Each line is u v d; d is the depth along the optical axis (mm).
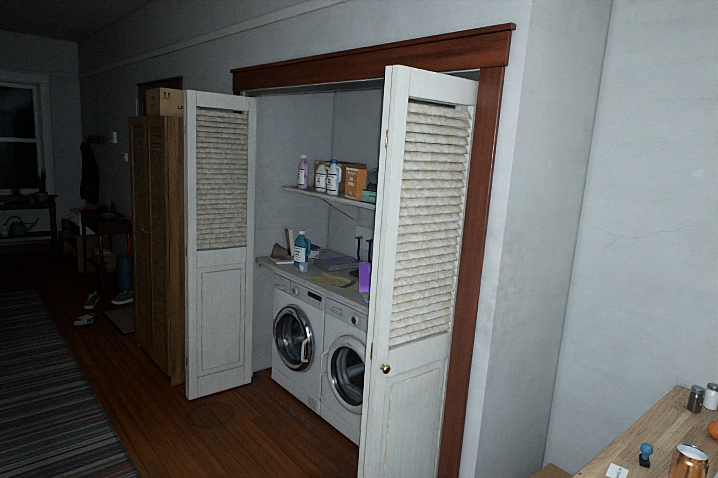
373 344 1692
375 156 3348
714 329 1751
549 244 1954
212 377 3232
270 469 2565
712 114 1707
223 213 3084
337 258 3395
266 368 3689
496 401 1904
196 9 3537
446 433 1967
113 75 5327
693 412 1651
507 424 2003
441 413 1994
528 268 1876
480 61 1707
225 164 3030
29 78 6230
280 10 2644
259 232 3426
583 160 2016
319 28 2433
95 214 5344
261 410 3116
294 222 3609
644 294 1921
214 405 3140
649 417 1601
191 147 2857
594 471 1307
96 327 4253
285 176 3483
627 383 1997
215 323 3174
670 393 1777
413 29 1959
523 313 1917
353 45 2246
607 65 1961
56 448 2620
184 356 3362
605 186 2003
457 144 1747
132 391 3247
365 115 3394
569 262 2108
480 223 1762
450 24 1817
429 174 1694
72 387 3242
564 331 2188
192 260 2991
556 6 1666
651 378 1925
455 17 1797
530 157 1735
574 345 2158
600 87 1988
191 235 2957
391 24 2050
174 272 3204
